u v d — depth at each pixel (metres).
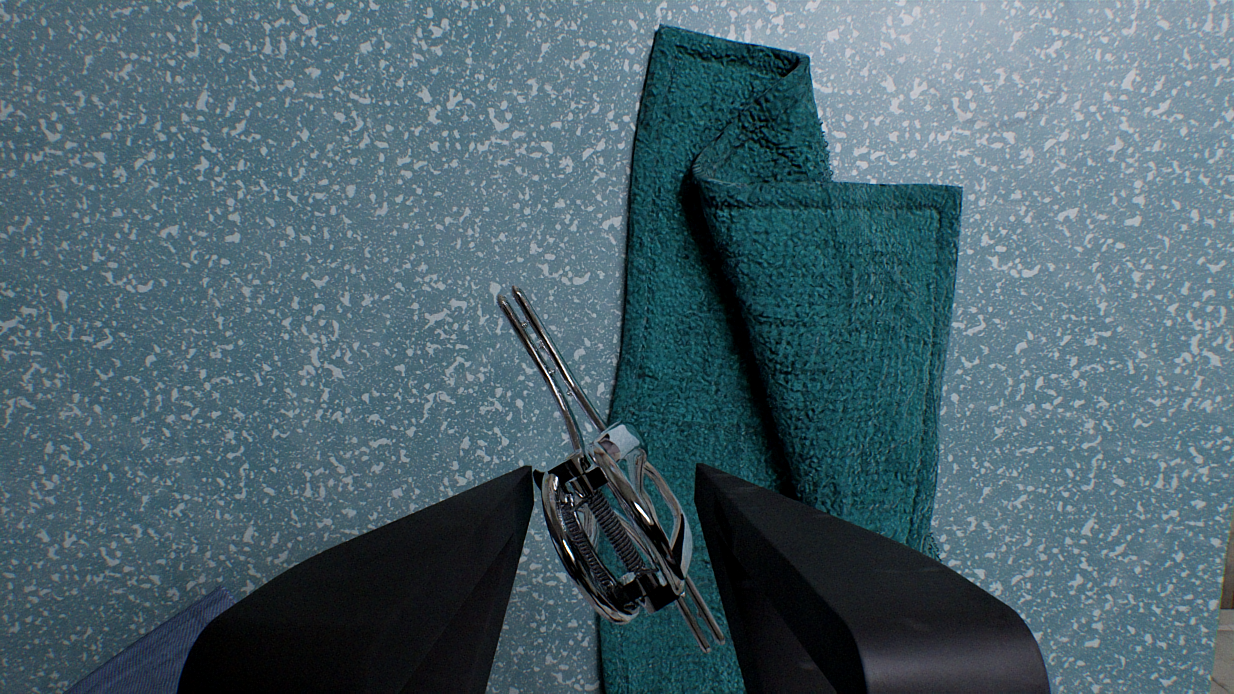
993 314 0.321
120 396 0.336
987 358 0.324
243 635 0.069
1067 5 0.300
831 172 0.313
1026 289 0.319
